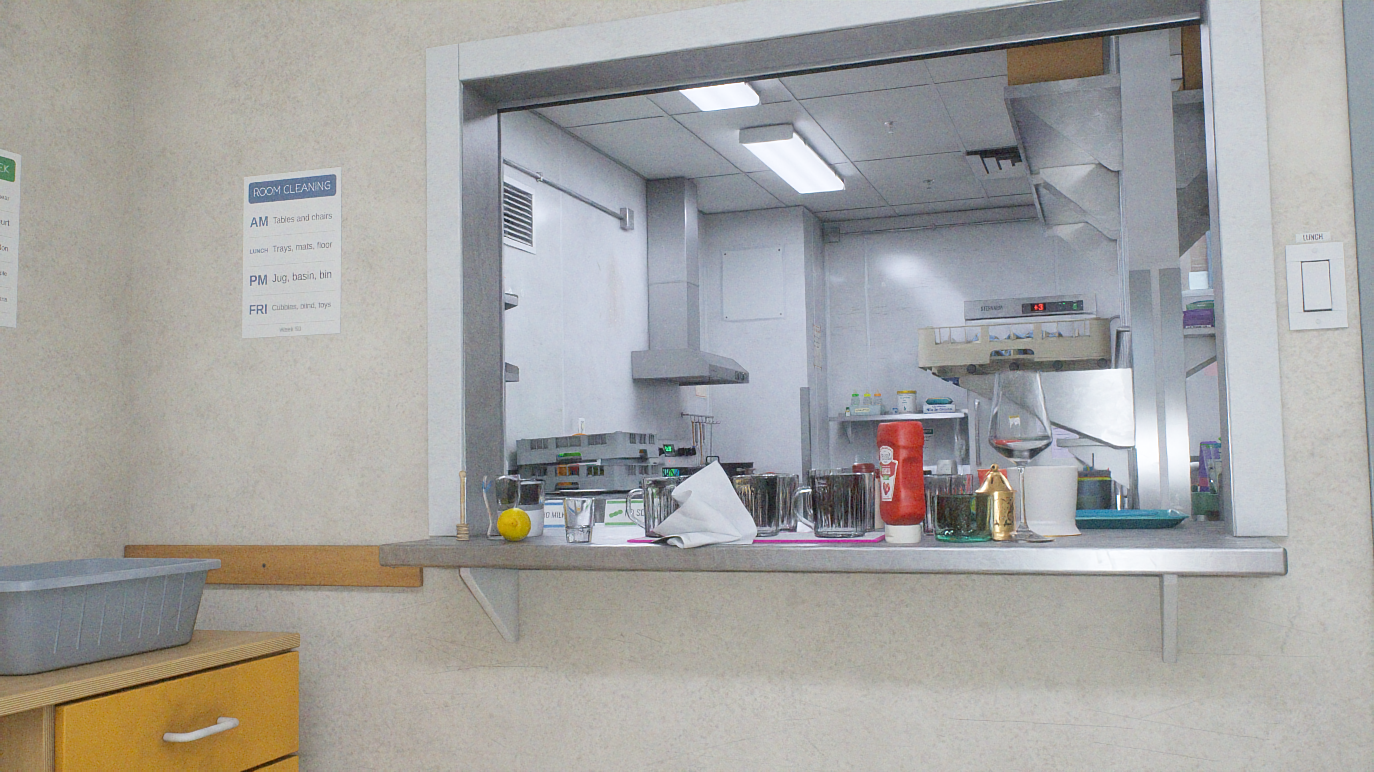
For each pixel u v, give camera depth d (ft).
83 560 6.635
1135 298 10.150
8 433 6.648
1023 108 11.535
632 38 6.465
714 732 6.148
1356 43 5.328
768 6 6.224
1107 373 10.390
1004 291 25.724
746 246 25.596
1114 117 10.821
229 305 7.286
